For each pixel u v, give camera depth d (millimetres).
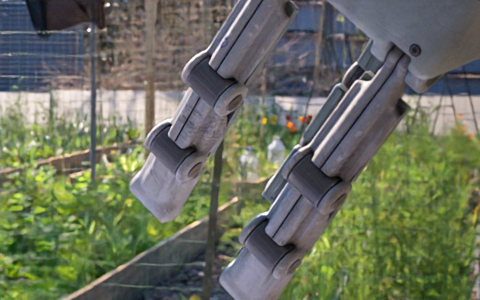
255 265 483
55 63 19598
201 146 491
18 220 6663
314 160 452
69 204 8012
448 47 409
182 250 7474
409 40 415
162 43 18402
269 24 458
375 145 441
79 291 5572
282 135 15317
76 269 6048
